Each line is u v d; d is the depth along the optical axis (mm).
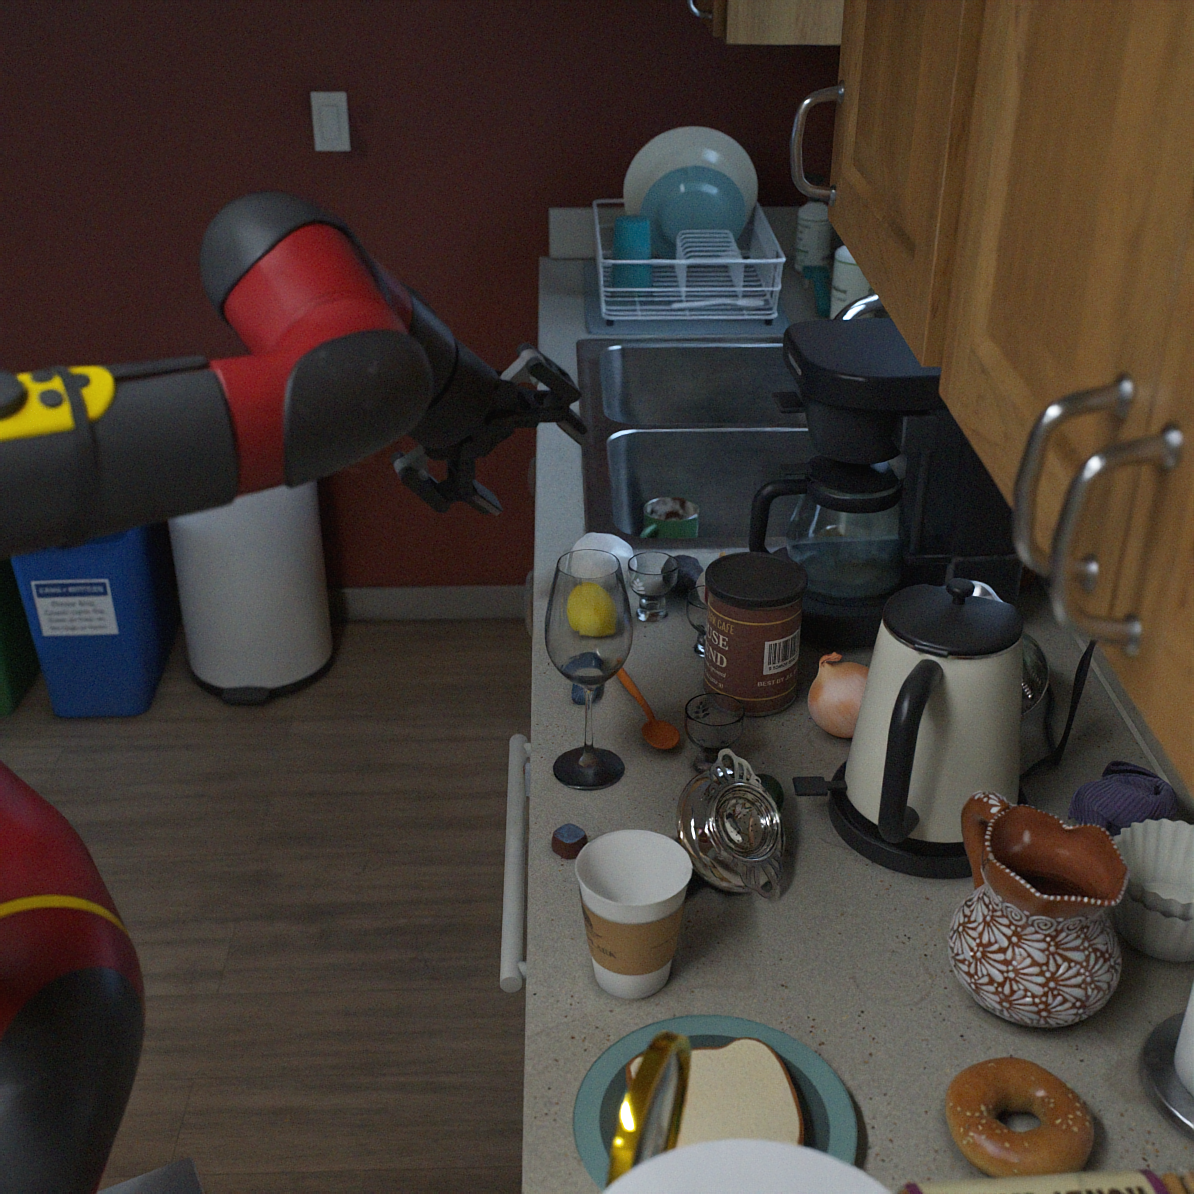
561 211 2903
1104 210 728
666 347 2502
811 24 2439
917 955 1211
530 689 3245
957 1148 1041
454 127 2971
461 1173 2120
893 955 1211
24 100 2912
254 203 884
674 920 1130
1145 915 1182
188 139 2961
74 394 734
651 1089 781
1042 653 1482
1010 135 891
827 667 1465
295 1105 2226
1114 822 1315
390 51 2895
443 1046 2332
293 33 2872
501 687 3251
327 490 3348
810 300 2730
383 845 2768
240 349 3178
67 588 2962
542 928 1236
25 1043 851
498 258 3104
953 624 1241
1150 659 672
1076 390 771
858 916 1252
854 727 1449
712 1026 1119
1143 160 692
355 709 3170
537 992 1171
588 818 1367
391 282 950
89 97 2914
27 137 2947
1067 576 669
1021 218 854
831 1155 1016
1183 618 641
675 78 2942
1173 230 642
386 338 824
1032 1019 1106
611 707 1530
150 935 2548
